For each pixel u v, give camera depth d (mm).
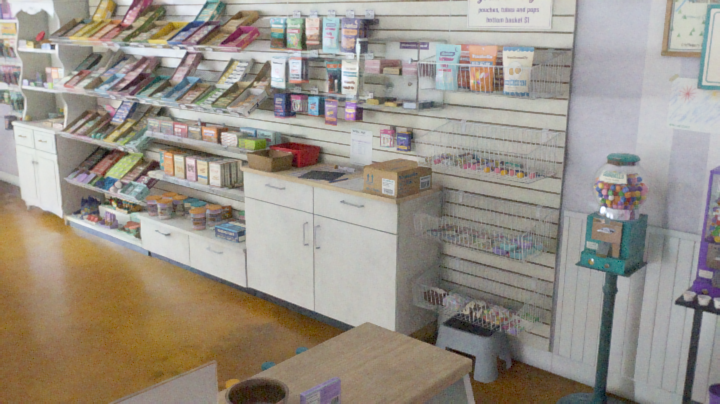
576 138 3300
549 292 3520
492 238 3612
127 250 5470
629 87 3095
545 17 3266
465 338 3548
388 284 3688
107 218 5735
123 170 5686
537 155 3428
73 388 3415
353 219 3770
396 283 3660
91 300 4489
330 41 3937
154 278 4880
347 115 3975
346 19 3809
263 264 4350
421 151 3889
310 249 4040
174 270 5040
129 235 5531
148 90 5026
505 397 3363
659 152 3060
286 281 4234
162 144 5574
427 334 3971
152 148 5670
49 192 6142
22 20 6289
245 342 3918
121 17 5623
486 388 3444
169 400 942
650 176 3105
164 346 3863
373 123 4098
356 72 3869
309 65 4340
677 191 3040
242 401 1124
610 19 3096
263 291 4399
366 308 3827
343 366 1272
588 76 3208
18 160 6458
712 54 2827
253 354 3778
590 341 3434
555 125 3337
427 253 3829
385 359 1300
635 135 3116
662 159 3057
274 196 4165
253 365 3657
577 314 3454
